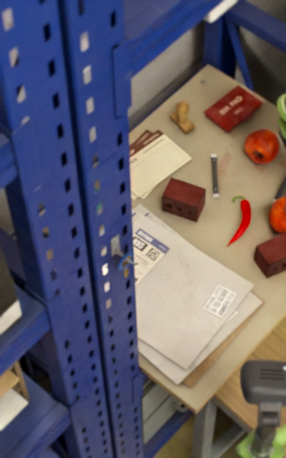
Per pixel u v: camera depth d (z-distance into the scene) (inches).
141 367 67.68
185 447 99.43
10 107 35.87
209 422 81.35
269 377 54.43
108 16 37.53
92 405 63.97
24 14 33.11
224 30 83.88
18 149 37.88
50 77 36.84
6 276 44.53
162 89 87.41
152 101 87.24
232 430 94.79
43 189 41.59
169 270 71.20
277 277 71.55
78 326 53.88
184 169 77.10
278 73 108.01
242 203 74.42
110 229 49.66
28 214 41.99
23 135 37.57
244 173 76.84
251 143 75.54
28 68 35.29
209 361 67.65
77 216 45.75
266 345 76.51
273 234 73.64
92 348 57.67
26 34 33.92
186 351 67.59
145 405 77.15
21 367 91.60
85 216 47.15
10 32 33.09
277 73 107.76
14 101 35.85
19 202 41.71
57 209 43.71
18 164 38.55
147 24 40.77
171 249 72.20
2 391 55.23
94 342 57.35
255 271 71.85
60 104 38.60
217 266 71.41
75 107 39.96
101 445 71.16
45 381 103.71
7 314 46.81
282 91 112.39
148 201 75.42
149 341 68.08
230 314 69.22
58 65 36.79
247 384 54.25
